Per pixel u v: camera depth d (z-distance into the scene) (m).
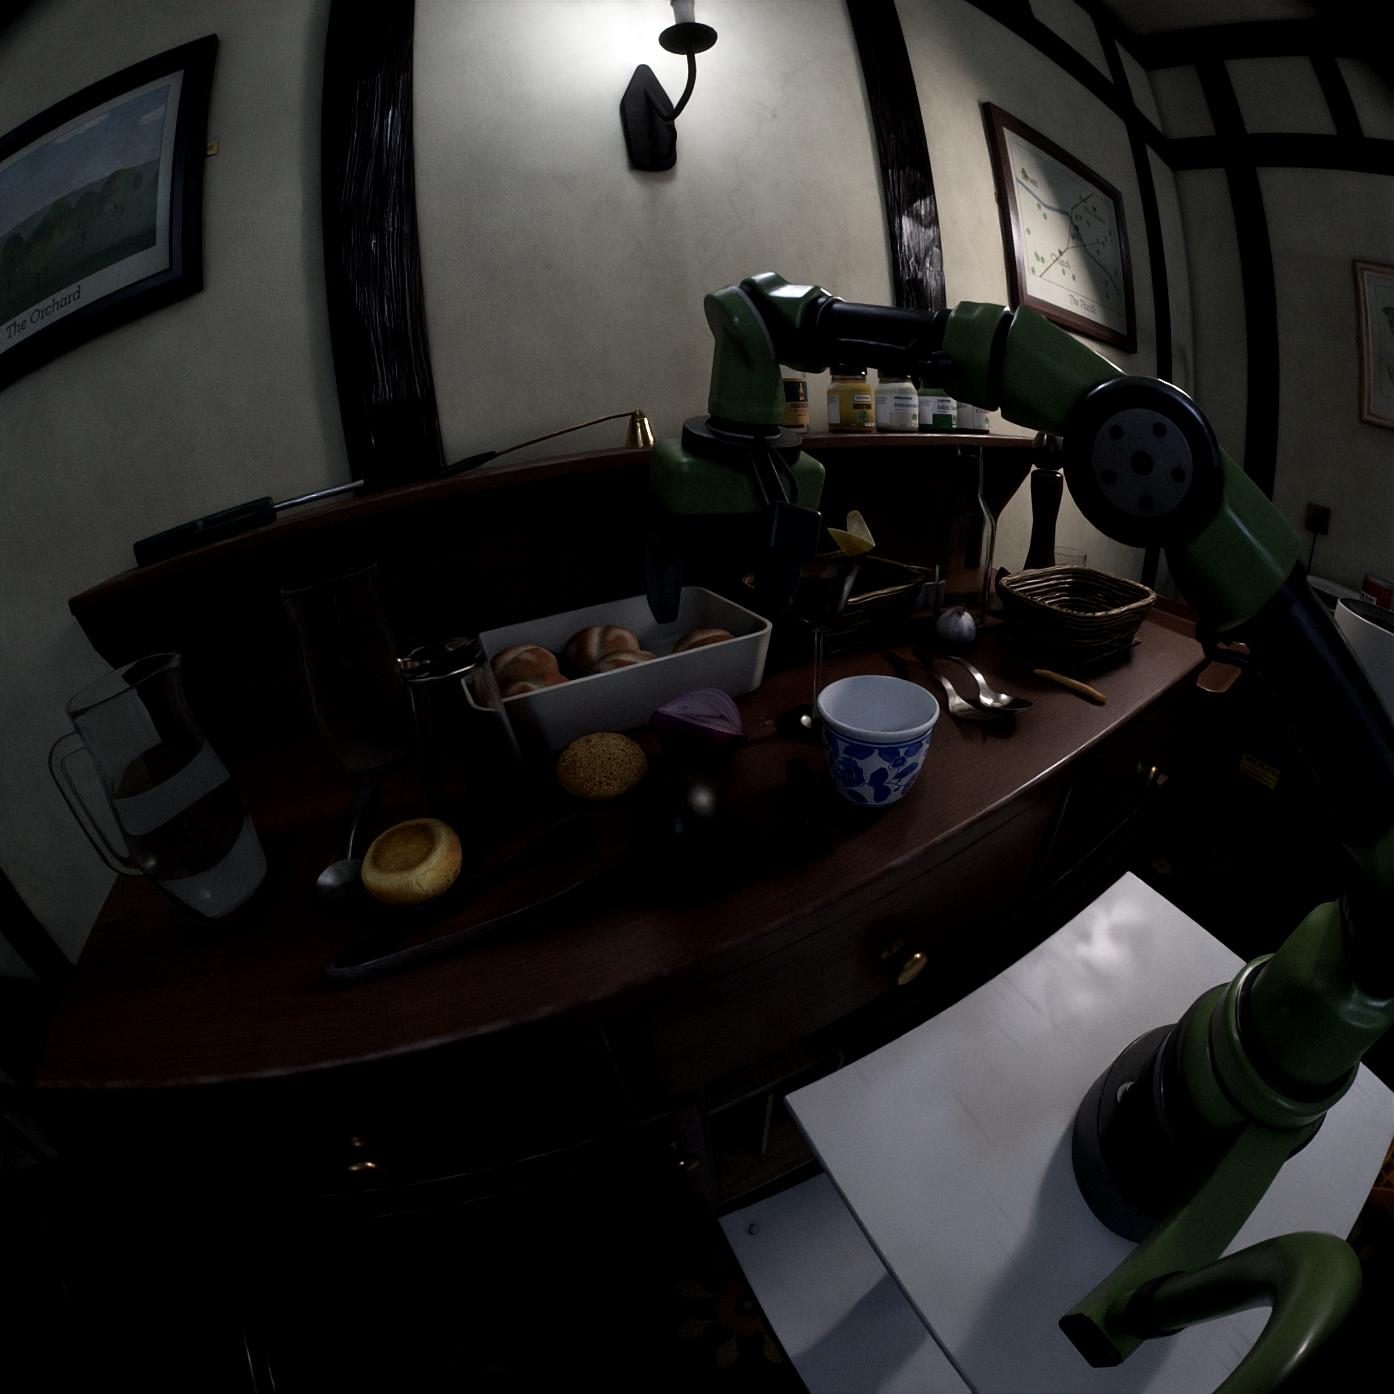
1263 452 1.049
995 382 0.182
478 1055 0.260
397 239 0.455
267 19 0.226
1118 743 0.469
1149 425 0.136
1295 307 0.728
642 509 0.660
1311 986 0.122
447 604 0.610
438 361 0.541
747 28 0.449
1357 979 0.095
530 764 0.493
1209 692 0.615
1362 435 0.682
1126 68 0.636
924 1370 0.344
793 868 0.350
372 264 0.456
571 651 0.608
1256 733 1.027
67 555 0.412
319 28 0.270
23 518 0.362
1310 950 0.137
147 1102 0.181
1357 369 0.613
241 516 0.410
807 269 0.654
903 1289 0.190
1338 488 0.825
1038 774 0.397
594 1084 0.320
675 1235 0.666
